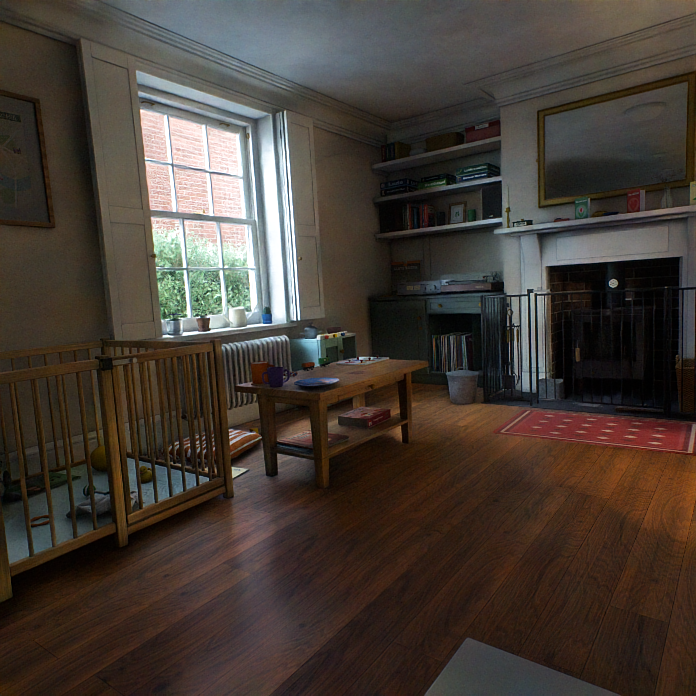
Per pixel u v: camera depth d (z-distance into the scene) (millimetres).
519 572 1602
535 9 2945
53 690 1236
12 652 1381
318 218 4088
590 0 2893
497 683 286
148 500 2131
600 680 1167
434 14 2925
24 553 1745
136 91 2868
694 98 3308
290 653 1304
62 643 1401
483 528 1896
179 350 2099
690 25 3200
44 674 1291
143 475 2327
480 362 4558
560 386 3764
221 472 2280
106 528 1875
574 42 3389
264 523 2039
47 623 1493
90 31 2758
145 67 3024
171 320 3279
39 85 2598
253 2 2702
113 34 2841
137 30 2862
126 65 2821
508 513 2006
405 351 4689
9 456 2503
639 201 3423
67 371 1756
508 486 2266
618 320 3643
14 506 2162
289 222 3894
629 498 2085
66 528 1916
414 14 2911
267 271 4039
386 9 2841
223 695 1183
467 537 1836
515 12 2962
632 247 3570
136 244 2883
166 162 3417
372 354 4897
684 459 2482
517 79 3848
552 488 2221
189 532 2002
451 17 2969
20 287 2539
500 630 1345
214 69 3354
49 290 2643
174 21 2846
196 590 1606
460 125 4580
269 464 2545
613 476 2318
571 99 3730
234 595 1566
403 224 4767
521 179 3991
